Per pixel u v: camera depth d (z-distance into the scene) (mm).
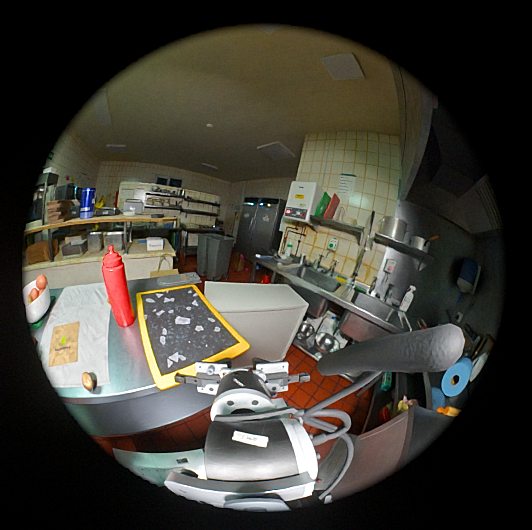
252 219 3890
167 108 844
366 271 1320
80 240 527
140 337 289
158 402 350
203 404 449
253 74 494
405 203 905
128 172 2636
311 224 1614
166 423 267
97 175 1697
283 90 717
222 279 2816
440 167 323
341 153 1281
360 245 1327
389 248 1117
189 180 4509
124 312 281
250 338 977
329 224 1576
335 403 796
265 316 942
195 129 1615
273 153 2413
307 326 1526
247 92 795
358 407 703
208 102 935
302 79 494
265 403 80
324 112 929
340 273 1540
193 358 296
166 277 642
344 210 1327
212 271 2336
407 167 543
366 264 1316
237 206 5522
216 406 73
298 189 1493
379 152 944
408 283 978
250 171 3966
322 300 1142
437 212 630
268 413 51
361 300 1257
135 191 1913
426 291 816
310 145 1537
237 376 112
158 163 3195
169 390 445
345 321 1003
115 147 1263
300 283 1213
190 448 290
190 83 496
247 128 1644
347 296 1076
